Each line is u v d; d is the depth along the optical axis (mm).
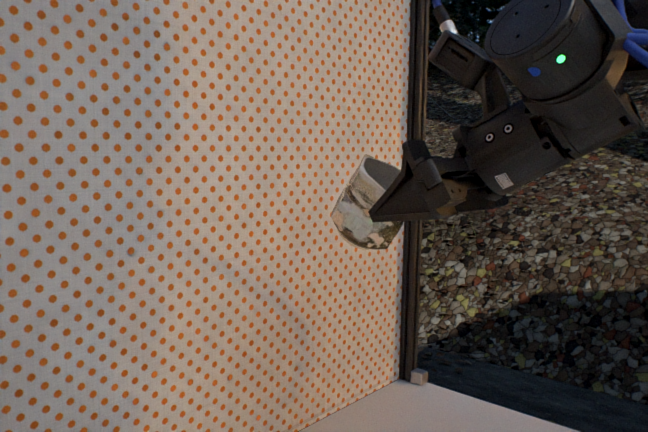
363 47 717
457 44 426
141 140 498
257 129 597
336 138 694
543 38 327
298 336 675
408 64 795
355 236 487
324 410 725
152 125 504
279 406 661
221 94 558
